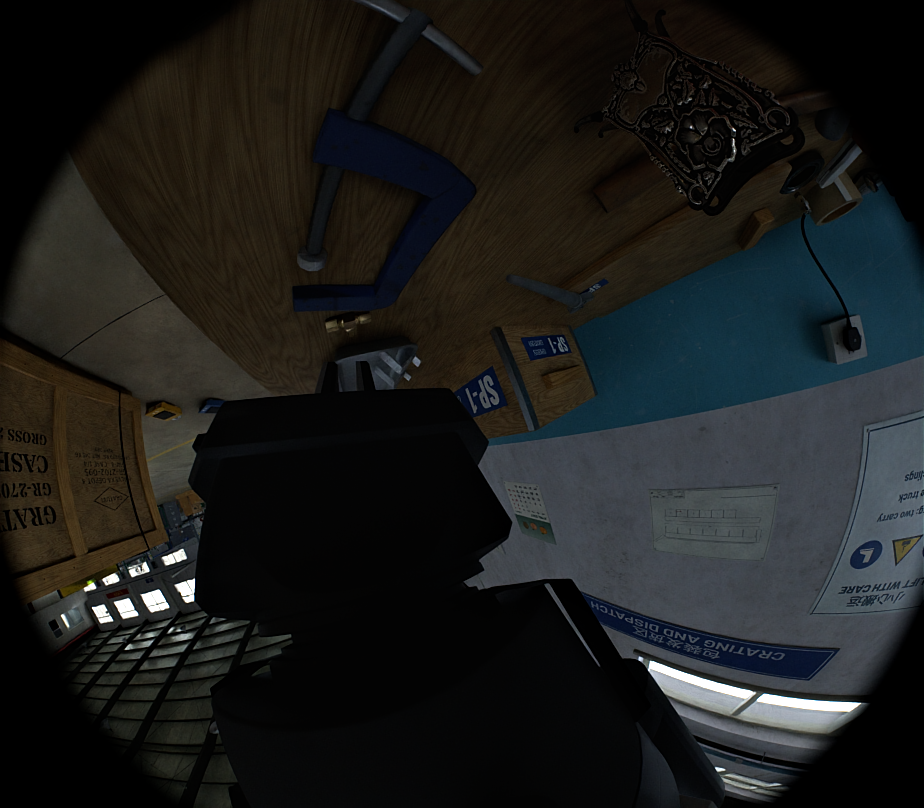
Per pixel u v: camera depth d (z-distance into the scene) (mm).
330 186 54
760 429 232
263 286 95
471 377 508
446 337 356
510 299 289
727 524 313
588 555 830
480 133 54
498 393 441
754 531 236
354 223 92
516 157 73
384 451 57
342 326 183
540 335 448
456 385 584
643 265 212
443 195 86
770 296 142
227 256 57
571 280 265
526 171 85
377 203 85
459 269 186
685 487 432
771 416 204
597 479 713
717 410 327
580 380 497
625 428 575
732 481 306
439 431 70
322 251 95
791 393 152
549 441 870
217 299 75
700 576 375
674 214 116
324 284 130
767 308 158
